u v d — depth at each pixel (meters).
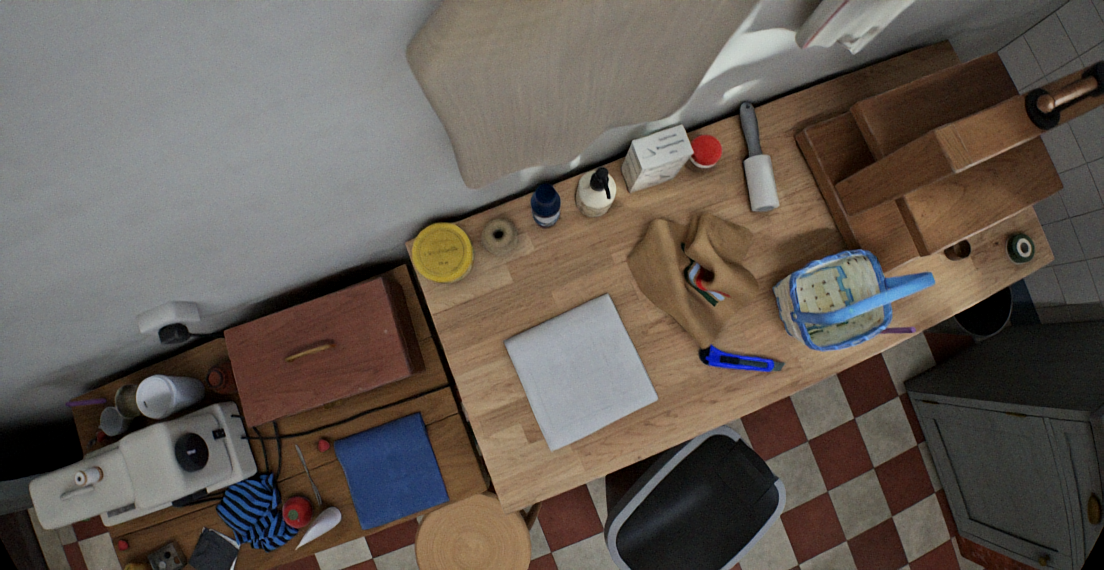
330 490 1.090
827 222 1.033
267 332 1.004
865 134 0.908
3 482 0.942
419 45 0.399
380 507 1.080
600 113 0.649
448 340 0.999
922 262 1.022
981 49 1.444
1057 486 1.175
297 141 0.566
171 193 0.553
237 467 1.020
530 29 0.387
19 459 1.724
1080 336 1.435
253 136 0.521
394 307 1.041
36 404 1.147
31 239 0.502
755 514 1.245
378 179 0.751
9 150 0.367
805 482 1.814
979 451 1.484
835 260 0.925
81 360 0.977
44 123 0.364
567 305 1.009
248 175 0.591
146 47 0.349
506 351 0.996
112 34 0.323
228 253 0.786
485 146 0.609
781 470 1.821
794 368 0.991
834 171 0.992
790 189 1.043
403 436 1.090
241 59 0.408
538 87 0.464
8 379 0.881
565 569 1.773
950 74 0.907
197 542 1.070
